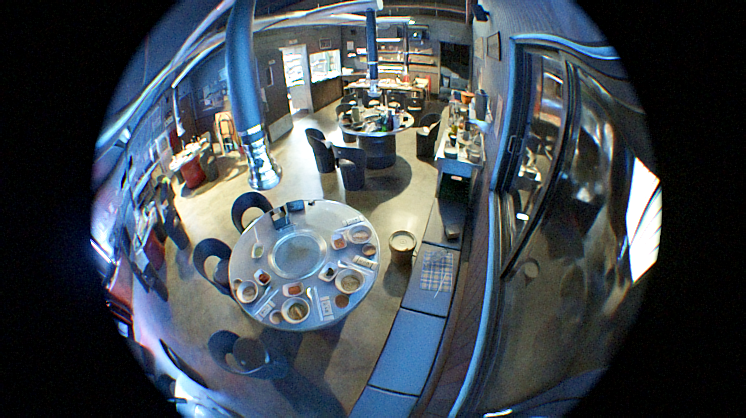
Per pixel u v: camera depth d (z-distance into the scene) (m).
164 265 1.976
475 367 0.634
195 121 4.829
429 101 5.884
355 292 1.180
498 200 1.320
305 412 1.008
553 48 0.306
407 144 4.068
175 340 1.060
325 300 1.176
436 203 2.171
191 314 1.543
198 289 1.835
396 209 2.771
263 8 1.511
